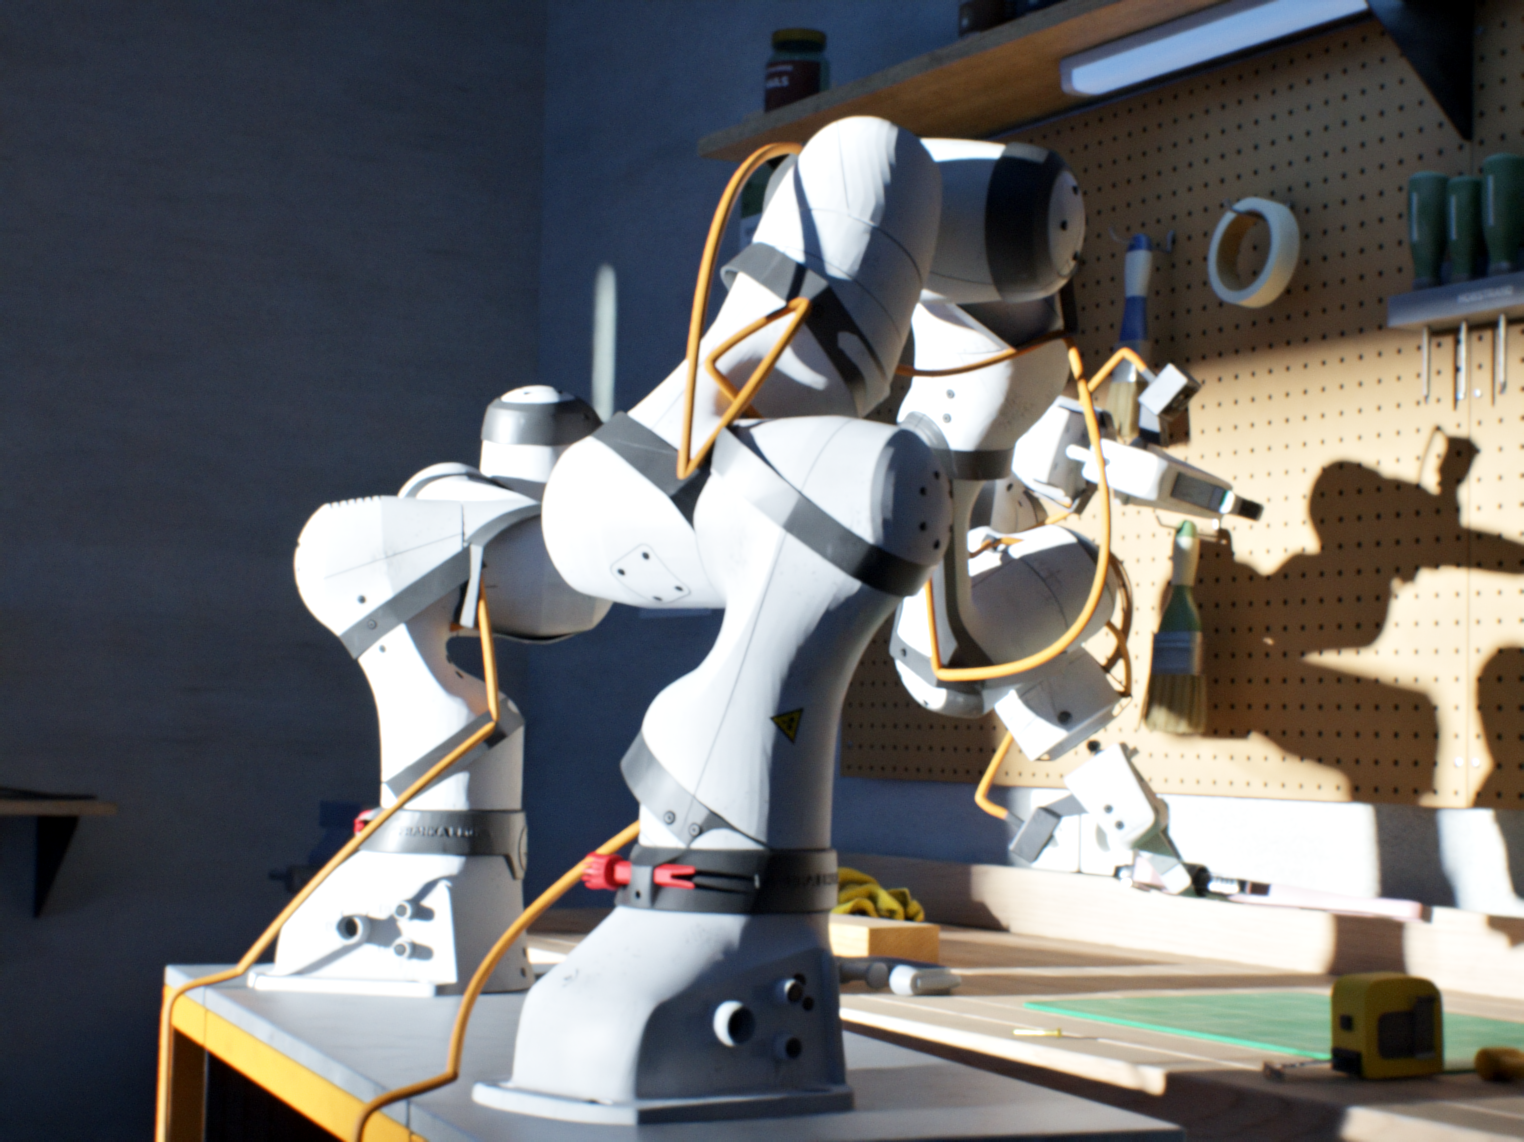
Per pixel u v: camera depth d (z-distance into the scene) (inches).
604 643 152.73
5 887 144.79
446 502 83.04
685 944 57.10
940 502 58.28
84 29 149.09
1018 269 67.26
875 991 86.24
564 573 61.86
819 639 58.36
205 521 151.40
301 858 153.43
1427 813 95.50
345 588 81.45
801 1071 57.96
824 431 58.48
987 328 71.97
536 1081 56.82
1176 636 102.97
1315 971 97.54
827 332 61.55
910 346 124.80
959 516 75.69
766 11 140.27
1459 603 93.39
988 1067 73.73
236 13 153.67
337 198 156.33
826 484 57.56
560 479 61.42
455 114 160.42
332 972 80.92
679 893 57.91
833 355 61.74
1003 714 83.18
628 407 151.68
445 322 159.49
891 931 94.77
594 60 157.90
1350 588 98.20
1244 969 98.07
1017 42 104.90
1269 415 102.60
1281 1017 79.78
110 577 148.47
